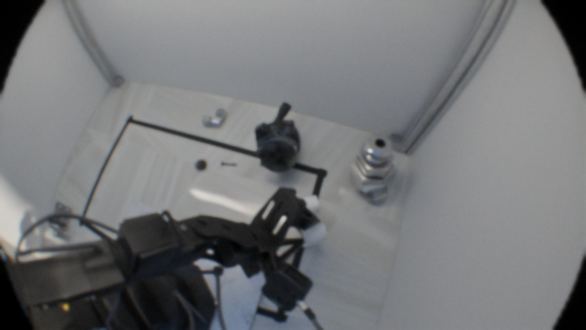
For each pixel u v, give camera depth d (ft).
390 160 1.422
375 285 1.480
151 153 1.834
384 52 1.203
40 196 1.461
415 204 1.478
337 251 1.571
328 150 1.846
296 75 1.591
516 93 0.614
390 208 1.679
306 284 0.890
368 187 1.526
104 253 0.566
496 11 0.602
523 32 0.498
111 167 1.786
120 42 1.606
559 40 0.235
